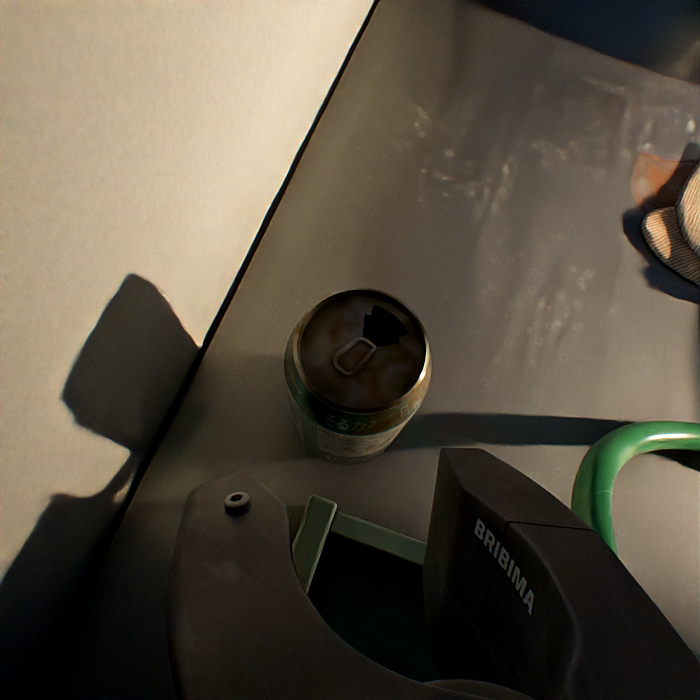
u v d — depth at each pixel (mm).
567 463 309
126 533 280
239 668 77
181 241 249
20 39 132
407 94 411
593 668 80
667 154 404
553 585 95
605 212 380
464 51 433
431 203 373
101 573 272
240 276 353
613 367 334
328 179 376
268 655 79
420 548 255
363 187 375
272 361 322
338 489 295
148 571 274
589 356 336
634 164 398
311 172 377
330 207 367
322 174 377
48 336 176
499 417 317
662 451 315
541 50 438
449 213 371
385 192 375
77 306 186
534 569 103
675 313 351
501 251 362
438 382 323
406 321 207
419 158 388
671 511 302
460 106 410
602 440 271
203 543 106
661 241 368
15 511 193
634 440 275
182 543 107
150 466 294
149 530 282
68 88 148
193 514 117
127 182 190
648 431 285
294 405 217
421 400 209
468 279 352
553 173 390
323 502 206
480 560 123
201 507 119
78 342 195
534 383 327
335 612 265
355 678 77
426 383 209
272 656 79
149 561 276
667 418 323
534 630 103
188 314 288
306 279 345
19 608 223
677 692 79
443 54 430
